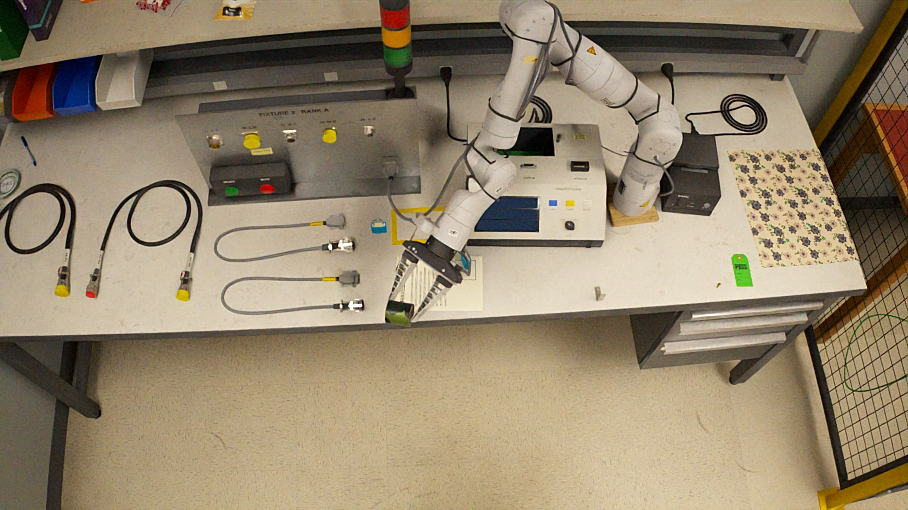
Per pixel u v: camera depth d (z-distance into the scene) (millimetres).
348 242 1624
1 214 1680
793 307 1709
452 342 2463
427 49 1778
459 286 1612
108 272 1615
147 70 1613
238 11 1378
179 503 2165
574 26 1705
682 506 2189
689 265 1647
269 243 1660
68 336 1536
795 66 1828
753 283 1625
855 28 1437
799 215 1721
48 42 1374
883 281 1997
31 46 1370
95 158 1780
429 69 1789
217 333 1560
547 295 1605
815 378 2401
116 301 1578
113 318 1557
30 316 1552
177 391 2353
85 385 2215
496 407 2353
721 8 1431
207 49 1769
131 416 2302
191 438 2275
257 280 1612
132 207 1693
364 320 1569
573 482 2231
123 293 1589
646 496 2207
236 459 2247
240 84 1775
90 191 1729
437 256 1399
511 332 2484
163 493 2178
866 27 1802
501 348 2455
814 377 2403
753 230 1696
